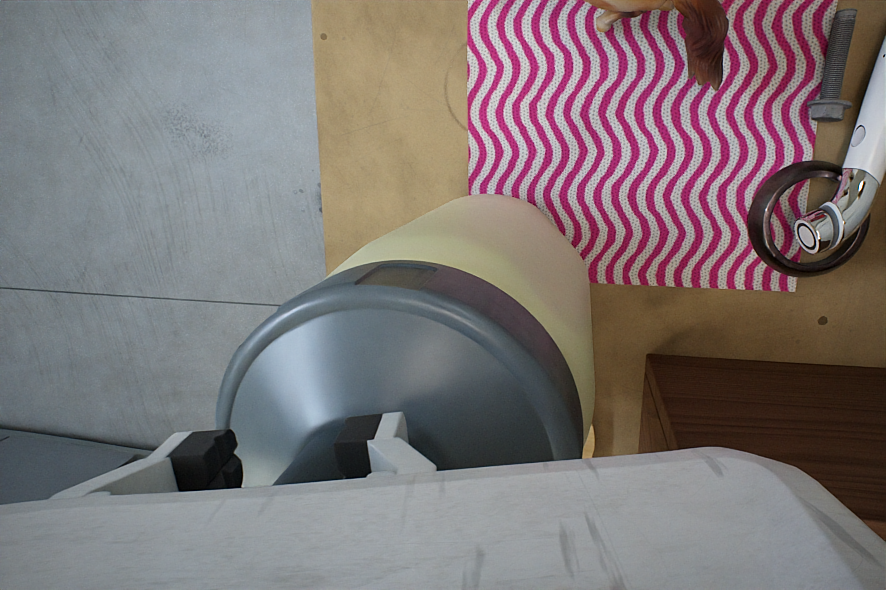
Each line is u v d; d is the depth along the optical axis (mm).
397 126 436
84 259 1438
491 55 409
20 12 1313
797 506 72
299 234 1300
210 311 1395
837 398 352
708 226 406
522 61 405
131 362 1481
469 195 435
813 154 382
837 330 405
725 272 411
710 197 401
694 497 82
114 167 1358
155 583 76
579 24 393
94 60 1304
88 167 1373
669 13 380
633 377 444
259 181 1290
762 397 356
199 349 1428
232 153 1287
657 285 423
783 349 416
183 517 91
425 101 427
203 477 136
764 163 389
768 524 72
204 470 135
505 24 402
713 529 74
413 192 445
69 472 1326
